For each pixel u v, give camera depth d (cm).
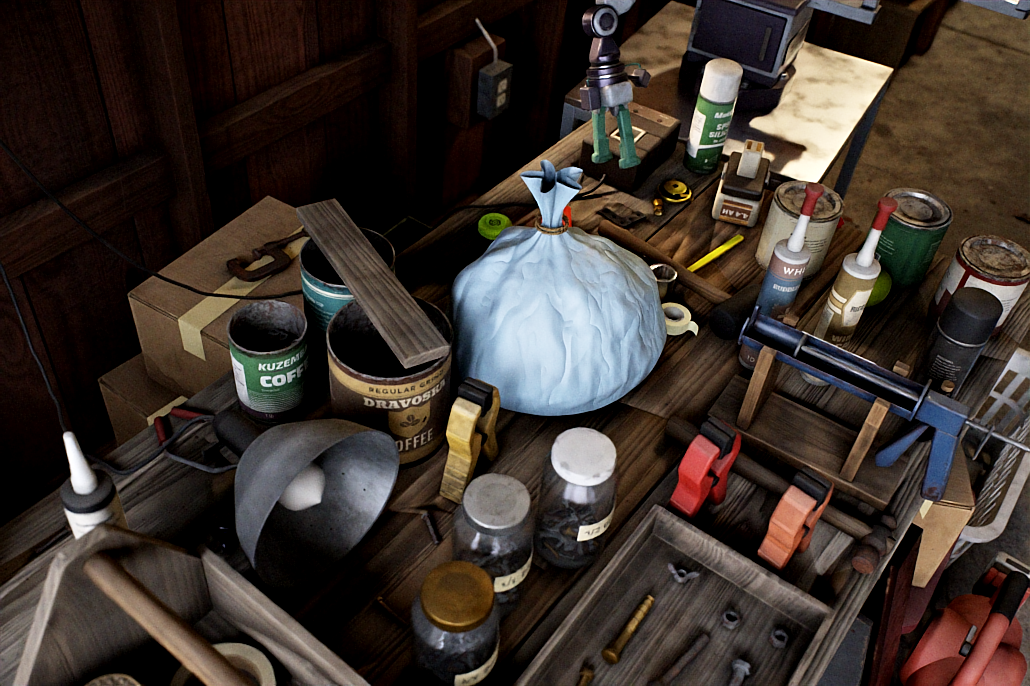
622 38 300.7
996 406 235.7
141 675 109.5
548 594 121.3
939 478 130.5
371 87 227.7
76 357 201.7
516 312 132.2
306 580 118.9
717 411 142.3
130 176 184.8
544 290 131.6
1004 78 371.7
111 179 182.7
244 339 136.5
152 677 109.4
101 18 170.7
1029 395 228.8
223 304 173.8
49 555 120.8
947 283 158.1
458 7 240.2
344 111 231.3
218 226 216.0
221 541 121.4
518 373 133.6
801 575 125.9
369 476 123.8
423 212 279.0
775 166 193.2
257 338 136.5
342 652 114.2
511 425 140.2
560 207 129.9
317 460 123.8
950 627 177.4
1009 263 154.6
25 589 117.5
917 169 325.7
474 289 136.3
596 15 161.8
